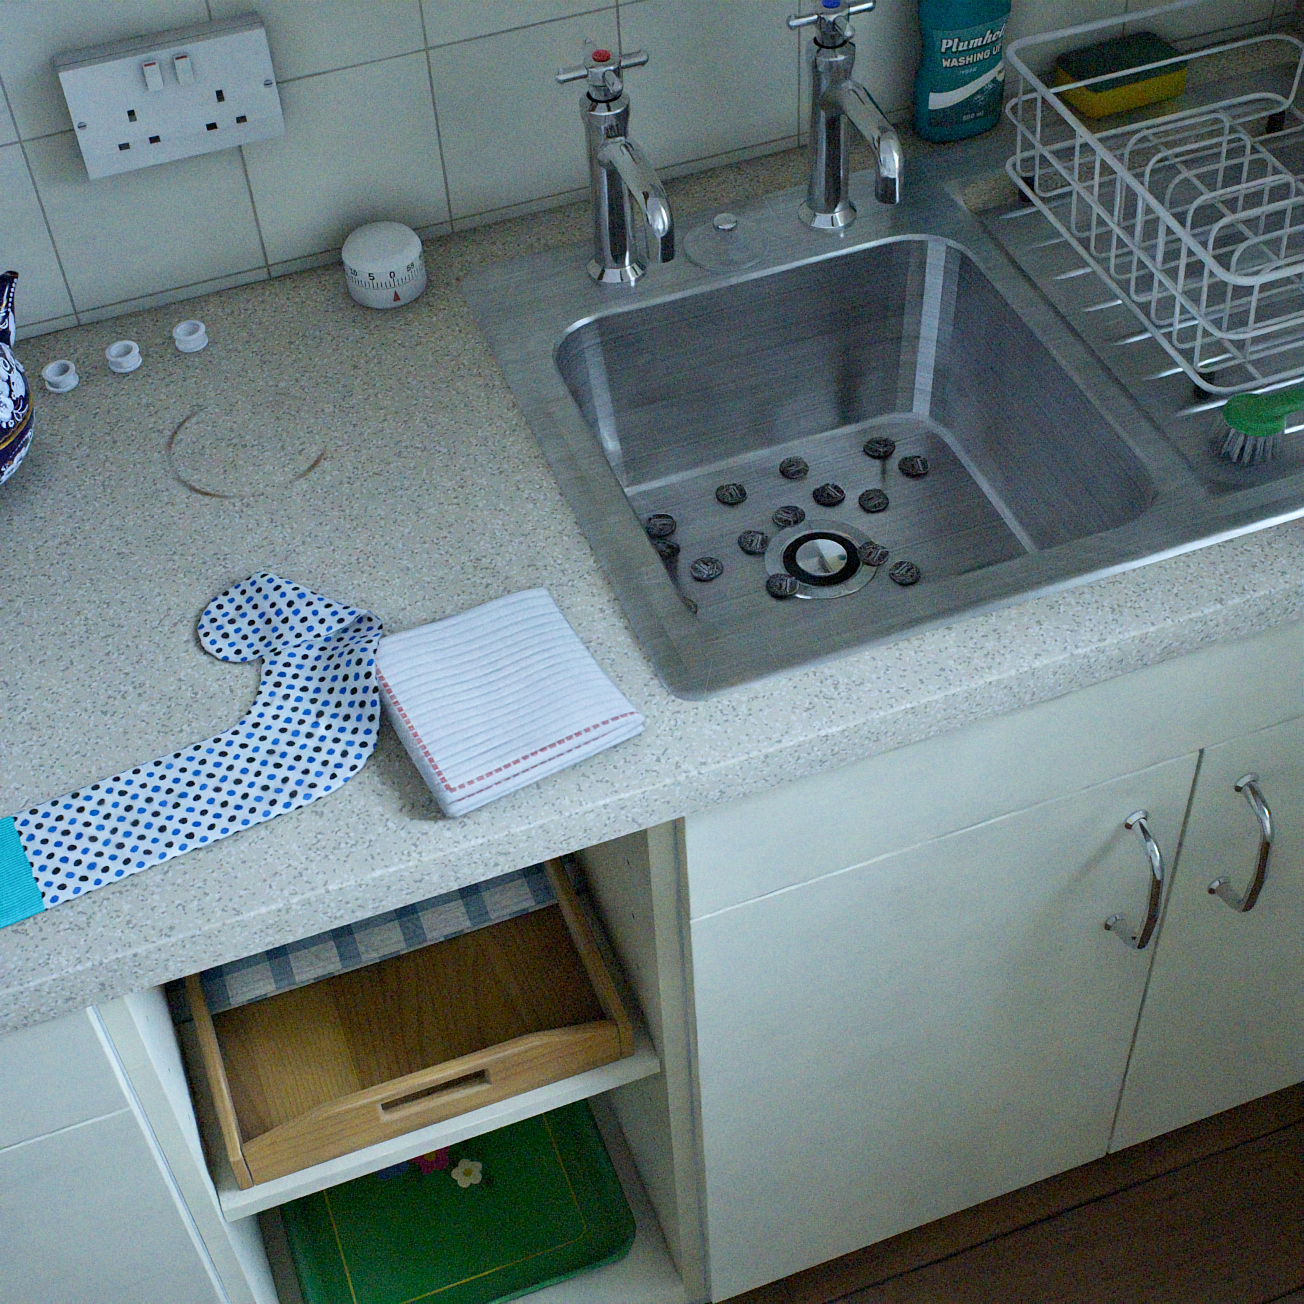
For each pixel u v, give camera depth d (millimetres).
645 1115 1687
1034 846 1438
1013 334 1510
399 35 1467
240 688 1264
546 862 1607
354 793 1199
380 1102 1439
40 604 1325
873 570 1552
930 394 1657
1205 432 1398
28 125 1413
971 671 1245
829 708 1229
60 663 1286
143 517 1381
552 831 1187
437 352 1495
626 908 1464
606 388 1559
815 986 1462
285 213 1535
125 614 1315
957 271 1569
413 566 1334
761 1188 1651
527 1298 1766
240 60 1409
